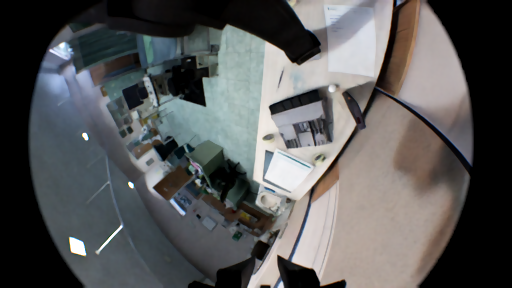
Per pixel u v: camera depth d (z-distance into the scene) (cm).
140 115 343.8
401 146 12.5
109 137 266.9
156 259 114.5
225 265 235.2
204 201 407.1
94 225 48.1
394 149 14.6
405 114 12.2
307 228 48.2
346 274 9.4
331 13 16.5
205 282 173.6
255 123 182.7
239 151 248.5
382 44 13.4
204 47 145.8
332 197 41.7
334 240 21.4
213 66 160.0
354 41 18.1
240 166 282.7
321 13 18.1
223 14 5.3
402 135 12.7
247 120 187.9
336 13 15.8
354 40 17.9
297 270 7.1
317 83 31.5
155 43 93.7
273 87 40.4
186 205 600.3
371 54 17.1
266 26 8.5
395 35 11.4
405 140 11.6
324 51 24.8
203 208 385.1
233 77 155.0
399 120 14.1
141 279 46.9
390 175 13.7
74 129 86.9
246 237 315.9
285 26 9.2
